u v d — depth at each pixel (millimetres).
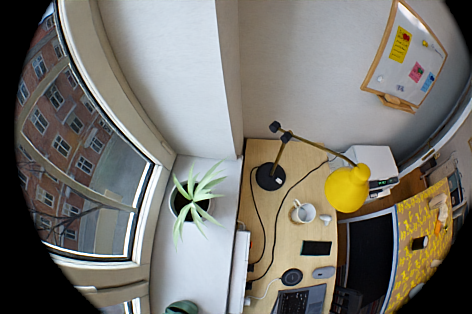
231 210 428
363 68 388
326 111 594
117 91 218
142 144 322
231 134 409
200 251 329
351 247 679
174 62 231
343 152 813
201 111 340
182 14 158
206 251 331
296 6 282
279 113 639
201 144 474
